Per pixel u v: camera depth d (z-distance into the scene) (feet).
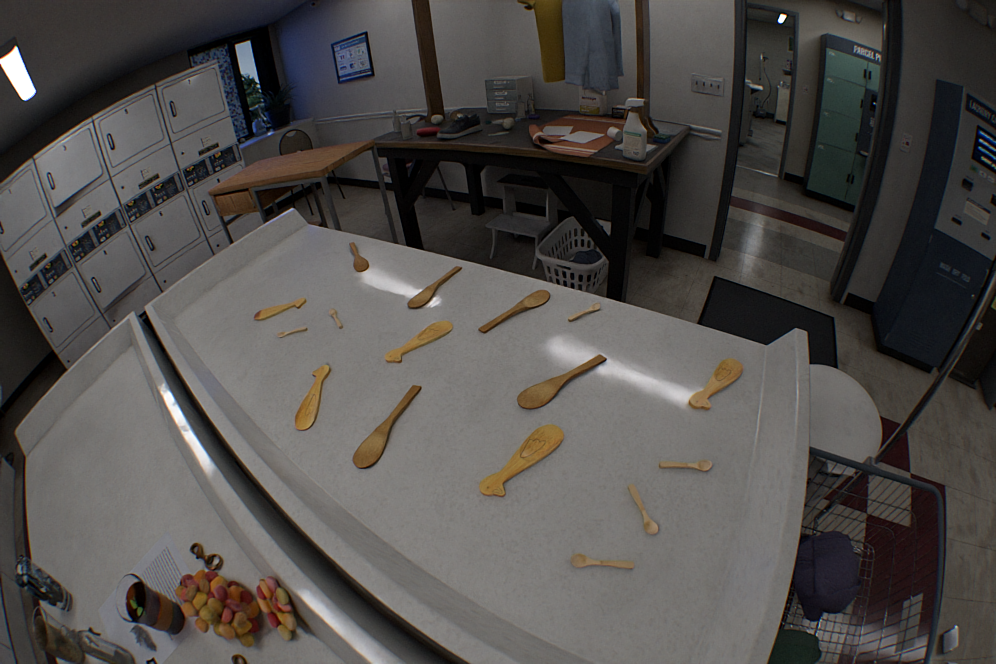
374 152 6.646
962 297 3.378
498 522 1.690
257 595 1.347
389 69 10.322
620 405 2.157
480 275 3.360
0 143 3.232
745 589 1.123
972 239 2.869
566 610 1.321
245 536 1.393
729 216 9.908
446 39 8.687
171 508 1.678
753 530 1.353
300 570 1.277
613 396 2.215
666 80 6.512
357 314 3.095
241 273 4.003
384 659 0.998
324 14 10.204
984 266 2.798
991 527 1.645
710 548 1.419
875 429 2.457
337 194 14.333
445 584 1.451
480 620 1.229
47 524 1.251
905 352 4.708
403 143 6.970
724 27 5.142
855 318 6.078
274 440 2.134
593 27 4.915
